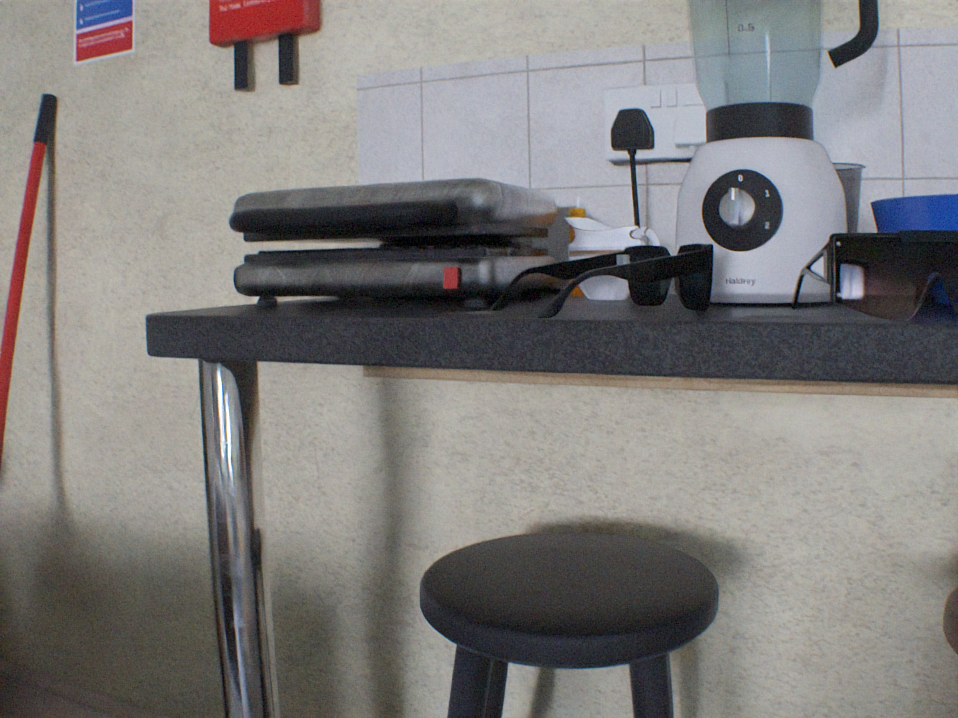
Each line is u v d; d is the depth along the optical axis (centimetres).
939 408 93.1
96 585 151.2
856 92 93.1
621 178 105.4
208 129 131.1
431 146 115.3
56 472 152.6
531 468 114.5
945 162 89.8
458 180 81.4
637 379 103.1
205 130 131.4
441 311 76.6
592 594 79.5
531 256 93.8
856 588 98.5
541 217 93.6
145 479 143.1
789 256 73.1
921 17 89.8
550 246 109.9
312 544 130.0
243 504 84.6
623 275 65.0
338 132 121.8
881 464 96.3
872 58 92.0
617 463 109.6
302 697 133.9
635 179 99.0
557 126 108.0
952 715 94.3
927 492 94.3
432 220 77.1
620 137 98.7
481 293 81.1
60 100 144.2
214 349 77.6
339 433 126.1
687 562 86.1
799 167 73.6
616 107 100.9
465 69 112.3
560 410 112.1
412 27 115.7
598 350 63.3
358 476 125.5
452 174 114.4
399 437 122.1
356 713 129.9
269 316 75.2
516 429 114.8
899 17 90.9
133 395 142.4
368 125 118.9
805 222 73.1
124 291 141.2
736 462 103.4
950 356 53.3
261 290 90.1
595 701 113.6
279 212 81.0
